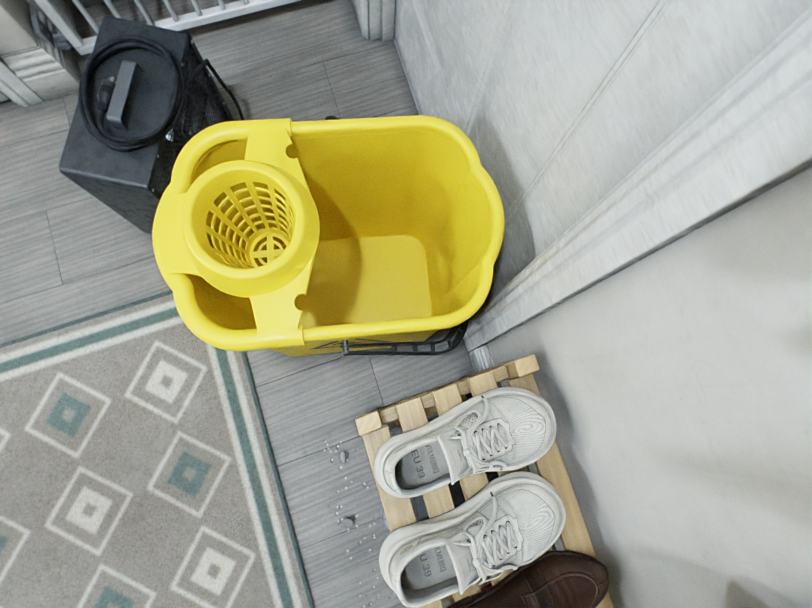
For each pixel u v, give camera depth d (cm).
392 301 108.6
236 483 101.3
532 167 69.8
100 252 107.0
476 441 57.0
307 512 101.9
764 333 30.4
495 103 74.5
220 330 64.1
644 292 41.3
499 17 65.0
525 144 68.7
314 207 67.2
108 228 108.0
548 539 59.8
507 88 69.0
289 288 65.3
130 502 99.2
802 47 22.0
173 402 102.8
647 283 40.5
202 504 100.2
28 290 104.6
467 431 57.3
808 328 27.3
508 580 62.4
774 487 33.4
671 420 42.9
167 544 98.5
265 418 104.2
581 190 57.4
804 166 24.2
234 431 102.9
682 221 32.4
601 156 51.6
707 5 34.2
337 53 118.8
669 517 48.2
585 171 55.4
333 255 109.2
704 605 46.6
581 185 57.0
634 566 59.7
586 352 55.2
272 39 118.1
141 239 108.2
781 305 28.6
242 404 103.8
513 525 58.9
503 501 60.5
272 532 100.4
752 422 33.6
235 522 100.1
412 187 89.6
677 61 38.2
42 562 96.3
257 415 103.7
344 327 65.7
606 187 52.3
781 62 23.2
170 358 104.2
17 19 94.3
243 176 65.0
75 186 108.9
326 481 103.2
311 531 101.4
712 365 35.8
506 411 61.5
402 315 108.3
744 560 38.8
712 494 40.3
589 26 47.7
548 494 60.9
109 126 80.8
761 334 30.6
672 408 42.3
